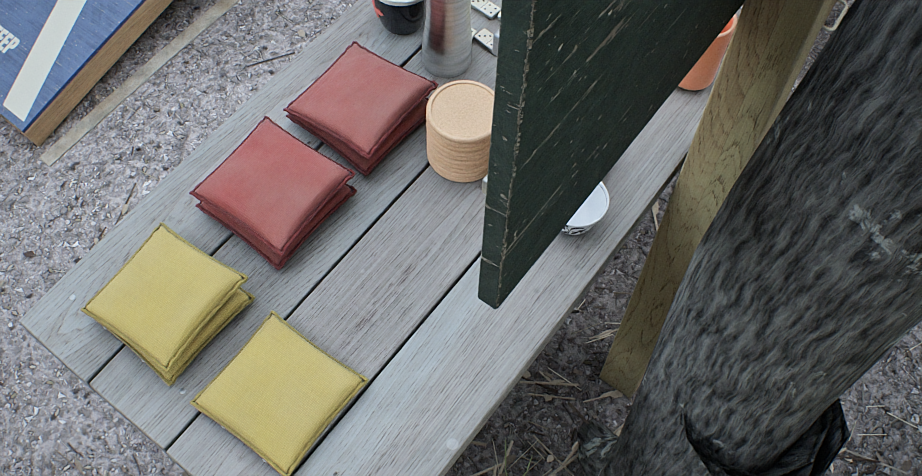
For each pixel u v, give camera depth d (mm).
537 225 795
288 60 2378
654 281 1573
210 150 1325
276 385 1121
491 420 1940
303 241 1241
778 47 1041
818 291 897
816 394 1059
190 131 2263
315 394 1121
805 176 849
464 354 1191
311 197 1219
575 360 2011
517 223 737
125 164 2211
